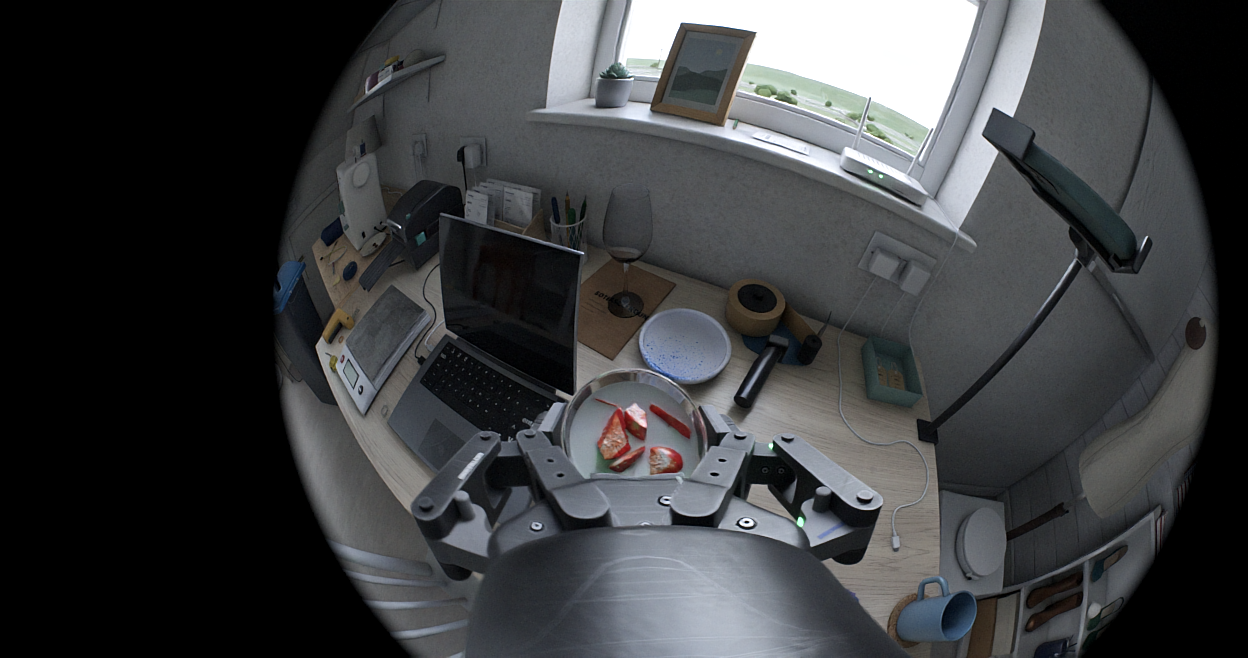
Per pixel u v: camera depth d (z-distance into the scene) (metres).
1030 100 0.293
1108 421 0.649
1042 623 0.322
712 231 0.632
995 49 0.339
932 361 0.726
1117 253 0.059
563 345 0.375
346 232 0.367
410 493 0.207
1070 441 0.844
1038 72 0.246
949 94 0.466
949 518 0.583
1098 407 0.678
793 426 0.498
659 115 0.522
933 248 0.546
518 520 0.054
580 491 0.063
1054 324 0.555
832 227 0.574
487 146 0.557
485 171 0.608
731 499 0.083
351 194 0.284
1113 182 0.280
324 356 0.191
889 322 0.682
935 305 0.625
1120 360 0.522
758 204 0.576
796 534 0.068
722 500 0.071
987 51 0.353
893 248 0.564
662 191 0.593
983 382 0.425
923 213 0.483
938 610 0.220
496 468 0.082
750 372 0.509
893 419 0.552
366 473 0.444
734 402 0.504
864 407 0.558
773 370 0.570
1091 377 0.608
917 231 0.535
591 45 0.495
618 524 0.063
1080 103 0.230
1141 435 0.260
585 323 0.528
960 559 0.484
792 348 0.609
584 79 0.553
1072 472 0.768
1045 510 0.828
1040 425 0.807
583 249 0.614
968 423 0.860
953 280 0.576
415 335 0.364
